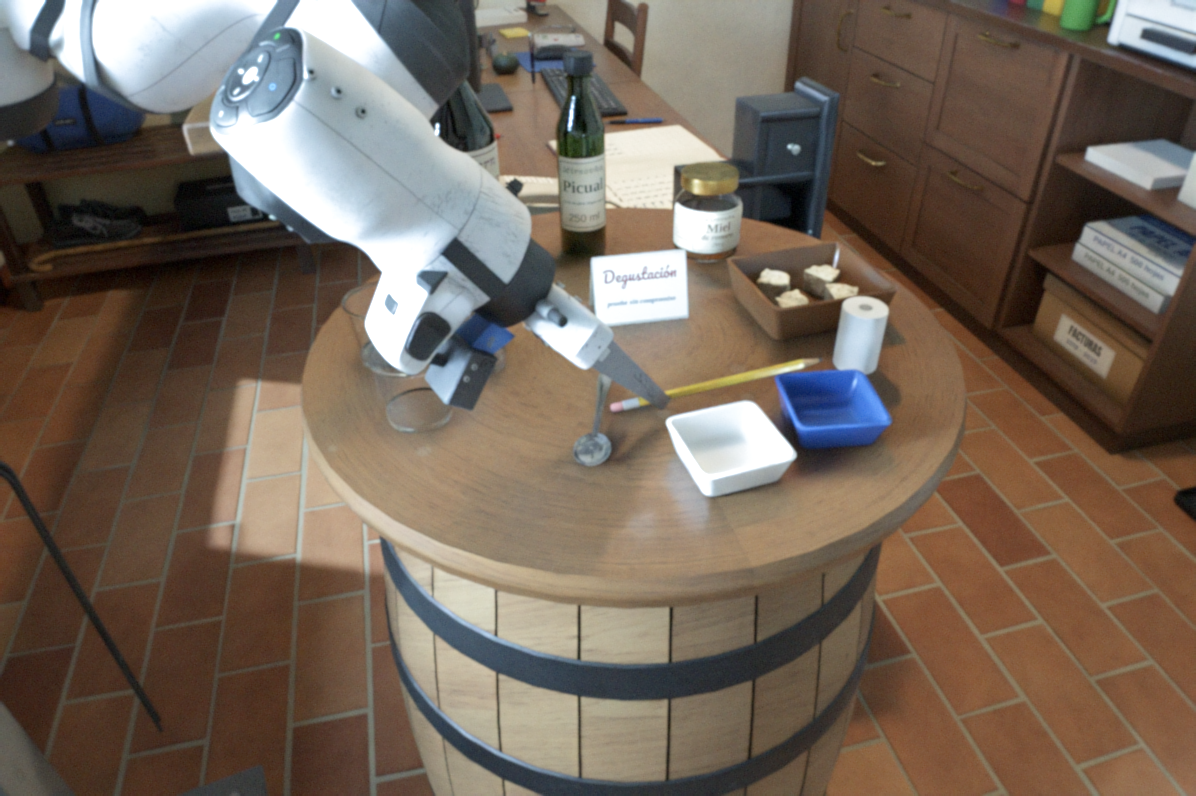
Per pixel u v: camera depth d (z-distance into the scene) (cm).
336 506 192.1
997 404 218.8
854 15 272.4
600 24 302.9
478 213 47.3
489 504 58.6
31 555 180.1
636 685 65.8
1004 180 215.7
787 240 92.6
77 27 58.1
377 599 169.1
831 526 56.1
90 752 140.9
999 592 166.7
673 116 181.7
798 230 127.5
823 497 58.5
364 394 69.9
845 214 310.9
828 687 76.5
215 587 172.3
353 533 184.8
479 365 54.3
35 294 269.5
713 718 69.2
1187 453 200.4
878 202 278.1
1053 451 202.4
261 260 298.9
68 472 203.5
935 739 140.6
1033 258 217.7
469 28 161.6
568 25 259.0
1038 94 199.1
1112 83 191.5
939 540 179.1
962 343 243.9
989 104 217.2
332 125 40.7
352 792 135.2
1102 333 201.5
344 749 141.6
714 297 82.3
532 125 178.4
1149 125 201.3
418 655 77.9
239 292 279.2
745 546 54.8
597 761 71.4
